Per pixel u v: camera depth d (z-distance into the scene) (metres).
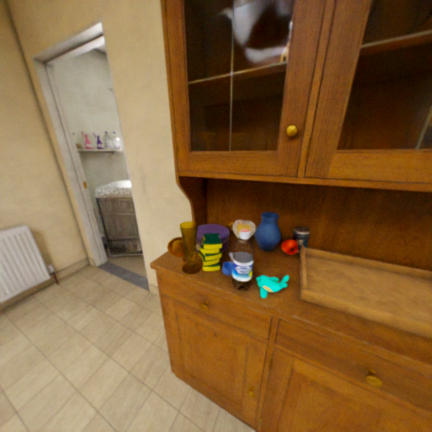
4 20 1.331
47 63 1.456
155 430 0.880
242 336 0.651
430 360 0.394
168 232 1.350
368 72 0.525
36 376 1.096
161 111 1.030
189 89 0.661
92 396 1.005
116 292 1.759
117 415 0.931
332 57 0.441
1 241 1.430
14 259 1.518
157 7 0.852
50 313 1.529
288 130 0.508
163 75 0.952
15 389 1.035
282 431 0.741
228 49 0.758
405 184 0.456
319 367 0.538
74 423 0.904
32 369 1.131
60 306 1.599
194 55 0.750
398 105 0.589
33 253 1.622
